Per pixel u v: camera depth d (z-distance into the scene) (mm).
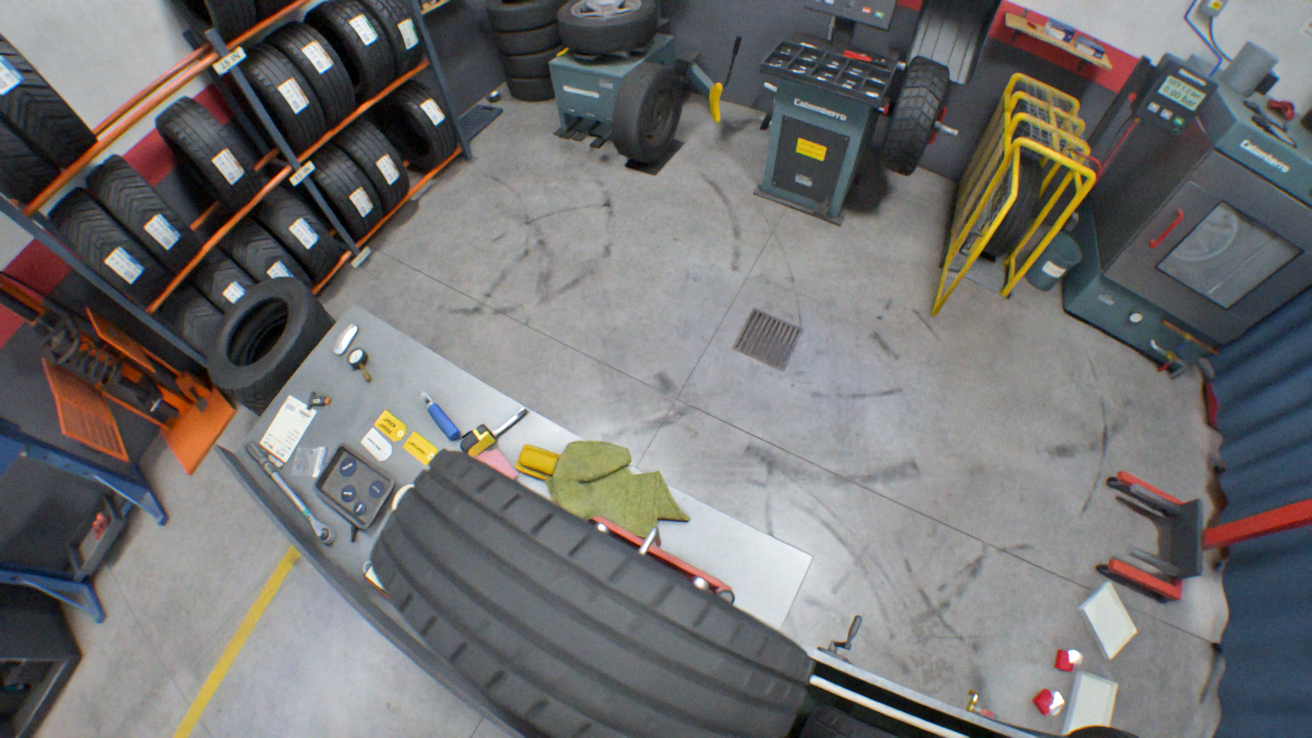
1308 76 1179
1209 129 1301
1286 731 866
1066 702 1405
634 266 2620
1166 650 1427
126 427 1945
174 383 2189
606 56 2760
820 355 2307
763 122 2538
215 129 1537
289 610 1709
